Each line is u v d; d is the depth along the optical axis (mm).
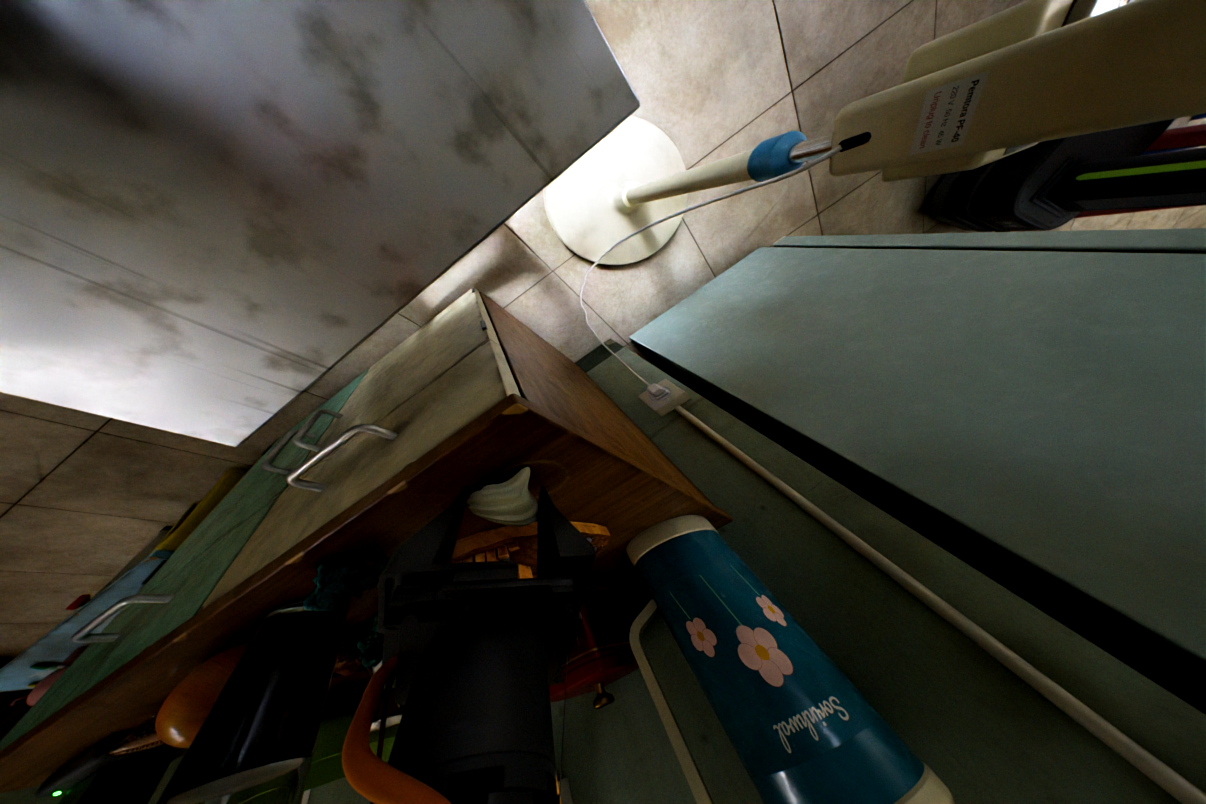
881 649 311
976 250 566
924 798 195
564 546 173
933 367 474
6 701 1102
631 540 395
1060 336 416
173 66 114
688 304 974
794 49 712
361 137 139
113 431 792
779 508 443
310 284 168
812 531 405
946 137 248
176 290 153
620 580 482
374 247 166
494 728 105
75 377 163
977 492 361
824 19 694
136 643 311
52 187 123
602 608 410
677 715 359
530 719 112
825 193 961
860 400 500
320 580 223
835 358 574
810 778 208
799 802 205
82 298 145
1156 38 166
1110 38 175
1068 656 257
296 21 116
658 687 289
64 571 1006
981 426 398
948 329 499
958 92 230
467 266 794
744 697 249
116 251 139
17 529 877
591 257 848
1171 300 380
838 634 333
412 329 852
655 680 294
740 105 749
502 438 217
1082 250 476
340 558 247
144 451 845
